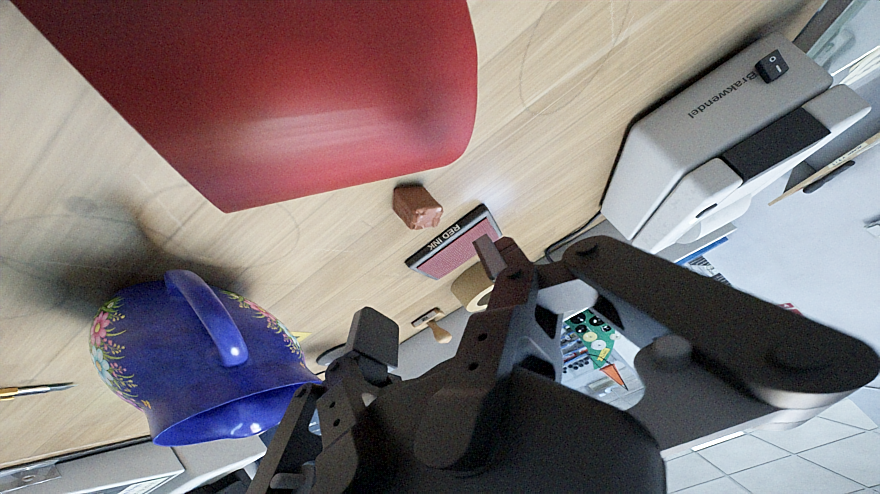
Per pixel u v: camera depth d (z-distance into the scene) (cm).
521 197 28.5
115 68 5.6
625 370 728.6
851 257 128.0
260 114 7.1
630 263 5.5
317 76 7.1
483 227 28.1
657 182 27.3
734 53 23.4
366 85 7.7
